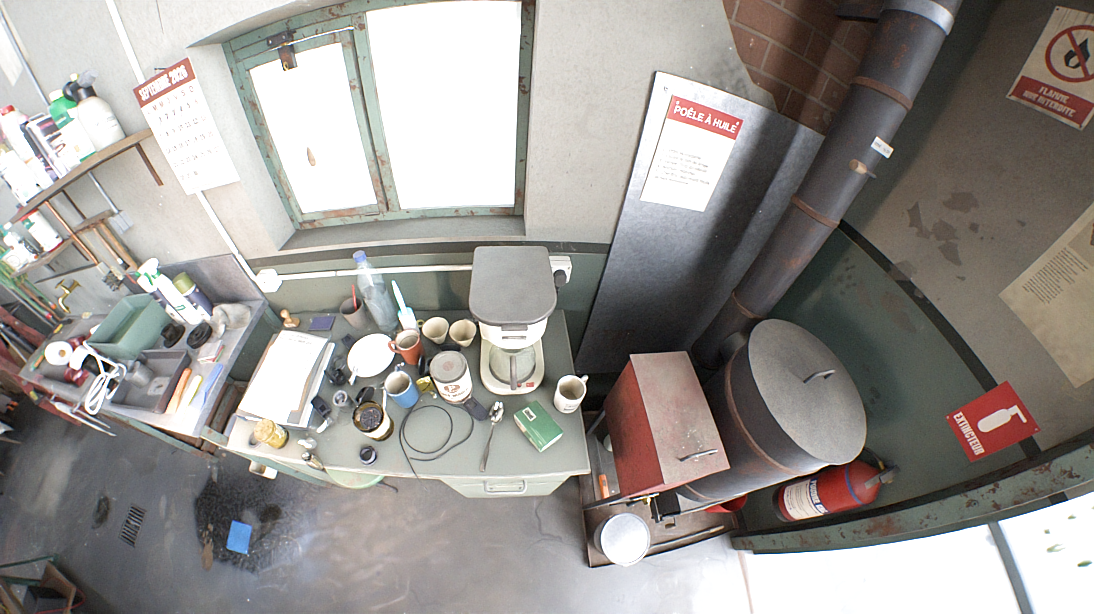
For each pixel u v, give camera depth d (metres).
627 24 0.367
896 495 0.428
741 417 0.555
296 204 0.686
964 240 0.289
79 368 0.502
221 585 0.653
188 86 0.266
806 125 0.472
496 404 0.729
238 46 0.329
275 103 0.465
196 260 0.627
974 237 0.262
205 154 0.381
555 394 0.717
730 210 0.683
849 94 0.290
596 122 0.527
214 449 1.081
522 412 0.677
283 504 1.007
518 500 1.197
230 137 0.432
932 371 0.390
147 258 0.573
